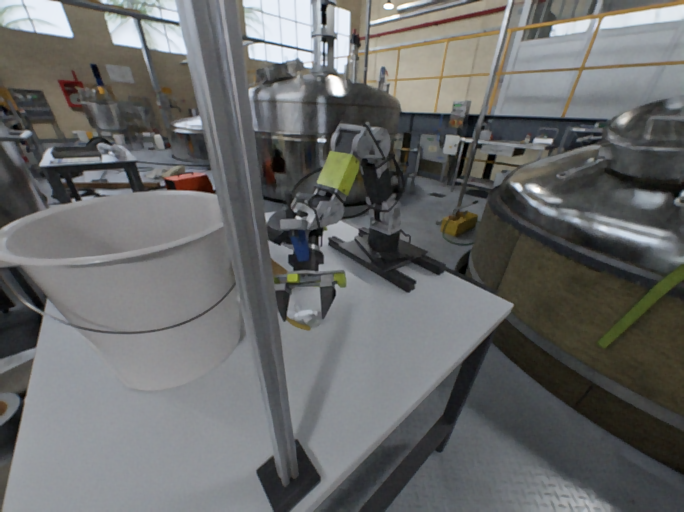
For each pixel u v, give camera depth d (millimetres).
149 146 7875
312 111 3128
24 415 386
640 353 1018
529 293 1357
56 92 7360
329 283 506
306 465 336
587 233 1126
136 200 479
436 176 5388
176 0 108
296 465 311
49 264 268
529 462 998
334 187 543
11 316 1551
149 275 321
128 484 321
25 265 291
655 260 959
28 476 324
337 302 644
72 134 7862
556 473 970
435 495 899
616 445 1062
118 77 8027
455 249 2582
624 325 1026
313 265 530
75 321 338
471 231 3010
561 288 1205
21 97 6903
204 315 404
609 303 1058
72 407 399
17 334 1435
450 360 504
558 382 1305
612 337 1067
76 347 495
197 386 437
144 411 398
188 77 9122
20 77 6877
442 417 913
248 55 10040
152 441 363
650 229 974
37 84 7097
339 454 358
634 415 1098
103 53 7645
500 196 1758
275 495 308
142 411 398
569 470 980
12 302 1576
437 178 5385
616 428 1161
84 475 327
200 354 428
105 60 7726
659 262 952
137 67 8214
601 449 1048
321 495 322
